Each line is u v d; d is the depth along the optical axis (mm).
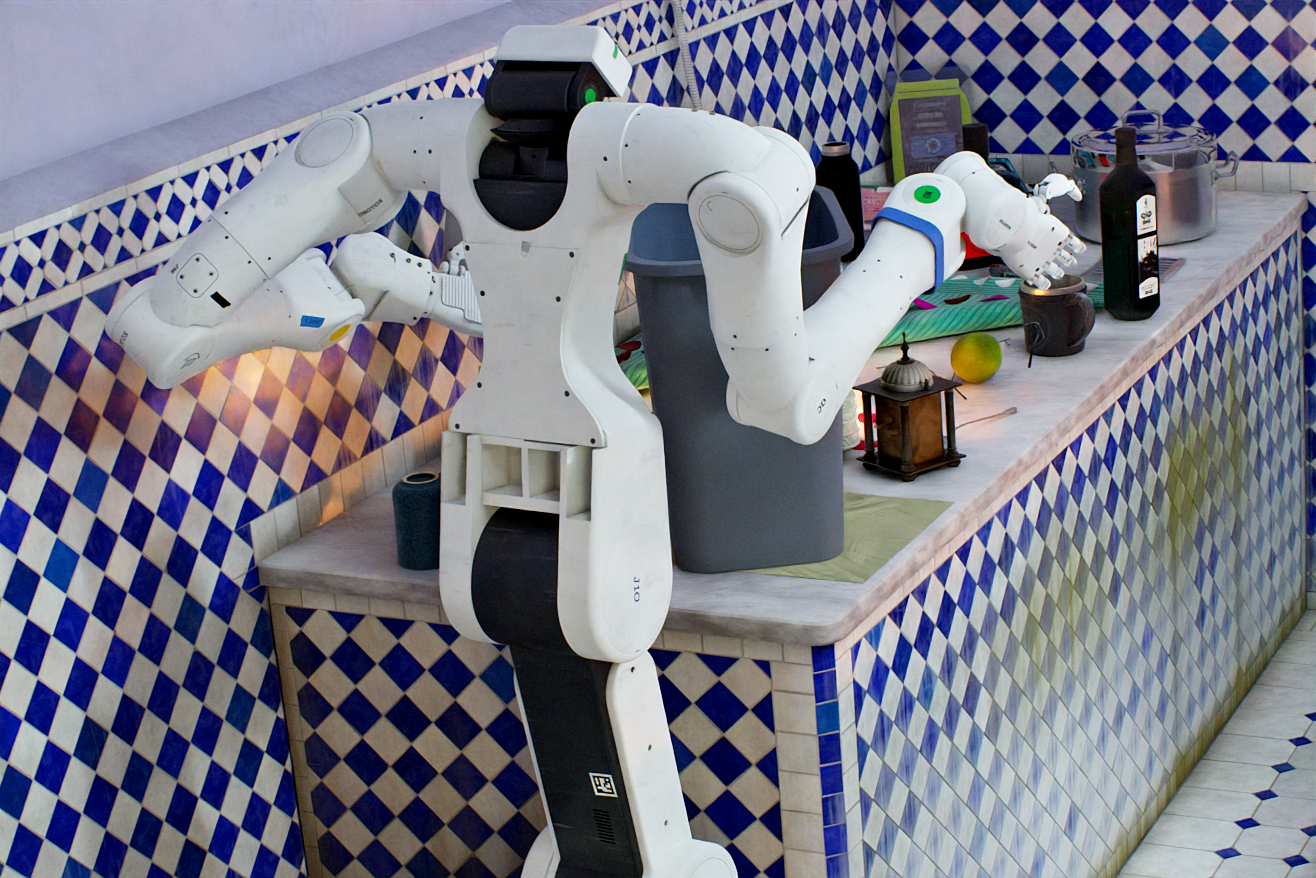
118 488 3168
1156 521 4177
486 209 2839
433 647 3352
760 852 3223
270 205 2871
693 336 3150
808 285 3138
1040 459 3688
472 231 2843
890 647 3260
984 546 3522
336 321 3139
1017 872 3725
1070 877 3931
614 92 2831
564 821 3042
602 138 2742
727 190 2679
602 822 3011
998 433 3669
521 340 2834
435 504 3328
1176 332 4210
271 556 3441
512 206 2821
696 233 2735
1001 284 4331
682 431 3196
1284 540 4891
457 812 3415
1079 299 3925
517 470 2926
